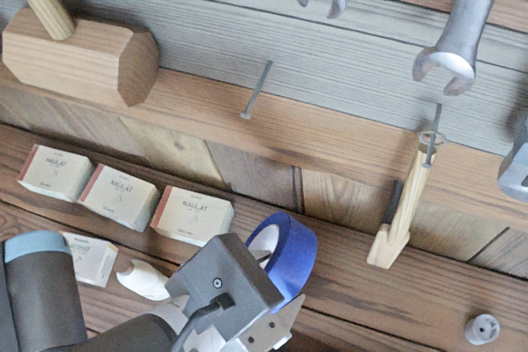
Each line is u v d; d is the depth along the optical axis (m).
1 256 0.382
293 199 0.778
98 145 0.856
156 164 0.845
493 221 0.556
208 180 0.831
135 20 0.417
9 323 0.360
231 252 0.331
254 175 0.736
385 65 0.366
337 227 0.803
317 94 0.435
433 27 0.313
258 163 0.687
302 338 0.736
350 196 0.687
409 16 0.311
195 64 0.455
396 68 0.365
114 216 0.779
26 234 0.391
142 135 0.736
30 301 0.367
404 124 0.433
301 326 0.743
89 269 0.749
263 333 0.415
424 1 0.295
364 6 0.317
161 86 0.519
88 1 0.411
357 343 0.729
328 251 0.788
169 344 0.336
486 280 0.757
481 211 0.542
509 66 0.321
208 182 0.841
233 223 0.814
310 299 0.759
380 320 0.742
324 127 0.487
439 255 0.795
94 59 0.388
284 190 0.753
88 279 0.742
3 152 0.891
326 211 0.778
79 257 0.757
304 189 0.721
